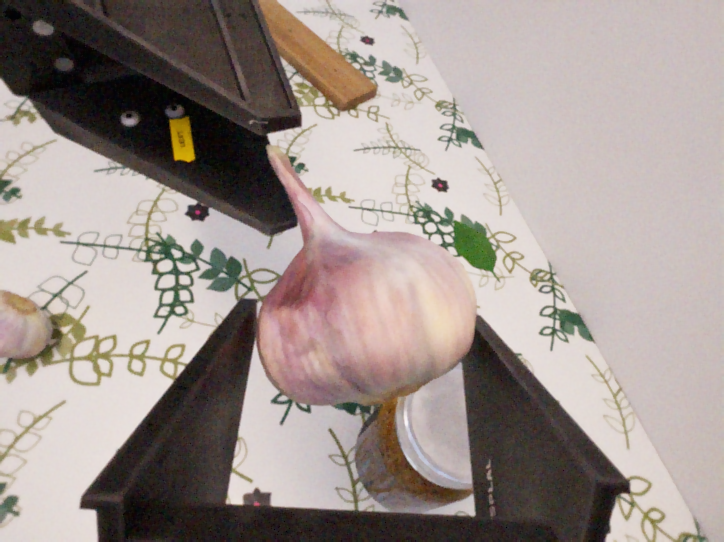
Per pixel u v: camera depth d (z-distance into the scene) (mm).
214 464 93
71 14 106
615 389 470
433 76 674
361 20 708
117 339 389
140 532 54
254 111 106
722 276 364
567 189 496
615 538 394
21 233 417
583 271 494
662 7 373
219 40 116
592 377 471
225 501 106
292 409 391
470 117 631
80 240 426
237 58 115
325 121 577
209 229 462
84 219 438
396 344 99
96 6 109
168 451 65
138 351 387
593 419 447
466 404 123
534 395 85
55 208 437
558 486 71
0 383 353
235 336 104
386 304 99
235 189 161
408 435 270
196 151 164
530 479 81
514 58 537
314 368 103
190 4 118
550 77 492
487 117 598
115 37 105
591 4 432
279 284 114
